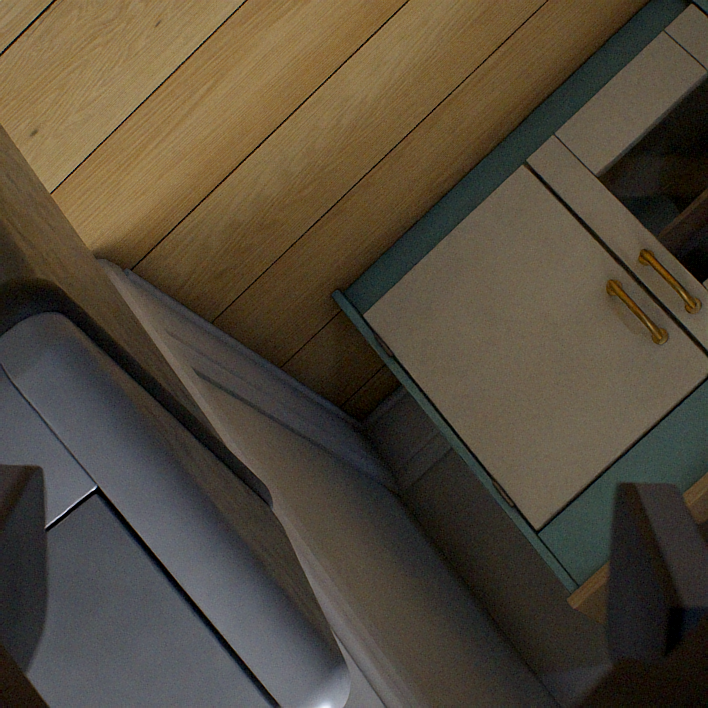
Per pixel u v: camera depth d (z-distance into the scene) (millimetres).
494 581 2339
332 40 1862
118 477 911
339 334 2288
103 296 1195
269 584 941
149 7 1671
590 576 1923
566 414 1998
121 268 1928
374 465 2366
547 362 2031
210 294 2059
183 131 1827
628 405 1967
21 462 904
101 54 1679
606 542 1928
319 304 2209
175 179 1874
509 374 2049
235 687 935
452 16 1952
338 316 2255
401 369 2123
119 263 1920
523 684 2143
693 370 1945
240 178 1937
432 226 2191
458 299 2114
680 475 1915
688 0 2124
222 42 1765
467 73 2044
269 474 1860
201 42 1747
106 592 919
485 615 2287
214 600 927
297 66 1859
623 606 187
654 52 2104
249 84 1834
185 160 1861
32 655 193
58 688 922
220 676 933
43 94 1672
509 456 2013
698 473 1906
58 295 927
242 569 932
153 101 1768
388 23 1895
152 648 926
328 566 1666
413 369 2110
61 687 922
